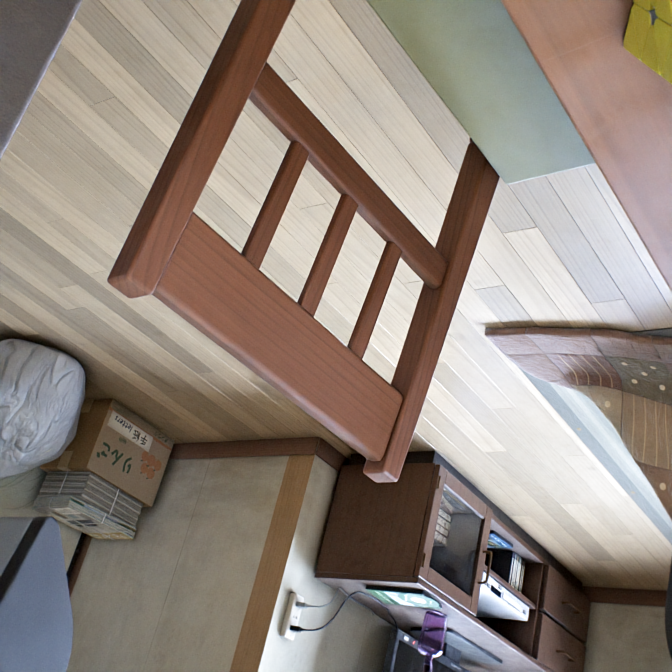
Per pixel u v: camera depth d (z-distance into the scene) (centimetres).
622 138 61.2
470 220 105.7
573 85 58.3
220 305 78.5
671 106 57.9
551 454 275.8
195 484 326.0
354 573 282.9
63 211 222.2
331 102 169.0
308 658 289.1
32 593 11.1
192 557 308.6
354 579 281.8
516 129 101.7
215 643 284.6
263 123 178.2
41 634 11.4
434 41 93.8
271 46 82.8
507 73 95.2
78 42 170.8
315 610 294.3
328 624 279.2
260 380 278.3
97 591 324.9
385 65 158.2
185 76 172.0
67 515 312.2
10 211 227.8
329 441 306.6
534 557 337.4
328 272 89.2
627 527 311.0
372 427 92.9
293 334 84.9
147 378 296.6
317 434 303.9
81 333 279.0
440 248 105.2
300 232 206.8
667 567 334.8
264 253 83.0
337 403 89.1
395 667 291.9
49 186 214.2
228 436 323.8
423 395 98.6
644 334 209.5
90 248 234.3
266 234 83.2
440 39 93.4
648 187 64.5
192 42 164.1
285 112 84.7
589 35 54.7
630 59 55.5
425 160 176.6
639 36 51.5
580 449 268.3
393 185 185.2
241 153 187.7
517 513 323.2
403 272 211.0
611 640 358.7
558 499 304.0
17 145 203.2
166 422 326.0
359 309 229.5
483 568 301.2
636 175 63.8
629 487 282.3
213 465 326.1
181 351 273.6
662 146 60.9
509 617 329.7
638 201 66.0
